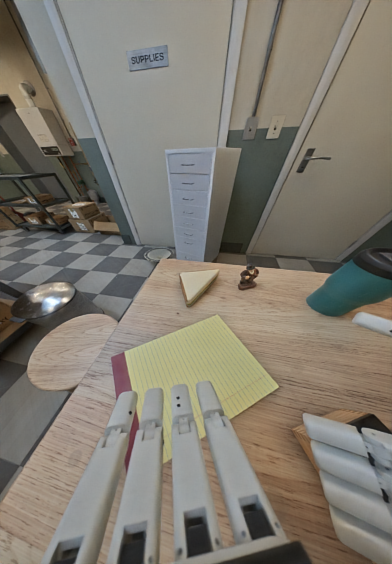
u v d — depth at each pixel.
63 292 0.753
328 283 0.275
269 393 0.210
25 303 0.692
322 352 0.252
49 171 3.630
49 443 0.178
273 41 0.675
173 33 0.705
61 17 0.725
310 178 1.047
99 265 1.572
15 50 2.079
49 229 2.416
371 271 0.210
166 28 0.698
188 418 0.095
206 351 0.251
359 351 0.252
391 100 0.739
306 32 0.645
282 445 0.173
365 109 0.774
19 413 0.666
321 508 0.142
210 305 0.336
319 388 0.214
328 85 0.732
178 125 0.956
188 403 0.103
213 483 0.154
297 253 1.575
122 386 0.215
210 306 0.334
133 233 1.769
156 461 0.069
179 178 0.835
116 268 1.522
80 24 0.732
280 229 1.394
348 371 0.229
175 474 0.064
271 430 0.182
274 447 0.172
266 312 0.318
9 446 0.589
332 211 1.189
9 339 0.820
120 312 1.088
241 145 0.976
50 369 0.462
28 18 0.746
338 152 0.918
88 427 0.188
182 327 0.294
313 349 0.256
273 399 0.205
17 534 0.135
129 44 0.751
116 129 1.031
